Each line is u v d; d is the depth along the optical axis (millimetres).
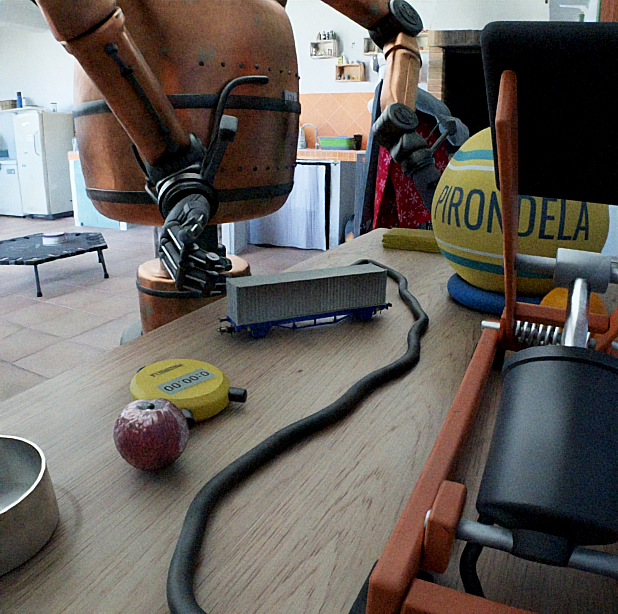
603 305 380
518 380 176
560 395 159
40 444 257
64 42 424
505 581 177
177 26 626
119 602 165
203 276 432
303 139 4996
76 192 5796
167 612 163
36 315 2846
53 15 397
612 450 149
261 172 758
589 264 201
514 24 108
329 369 360
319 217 4522
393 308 493
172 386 294
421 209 2457
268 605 168
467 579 161
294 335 421
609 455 148
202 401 283
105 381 332
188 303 846
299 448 266
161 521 208
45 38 6292
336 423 291
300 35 4797
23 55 6575
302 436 273
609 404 155
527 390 169
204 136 681
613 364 160
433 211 499
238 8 655
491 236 430
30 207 6456
